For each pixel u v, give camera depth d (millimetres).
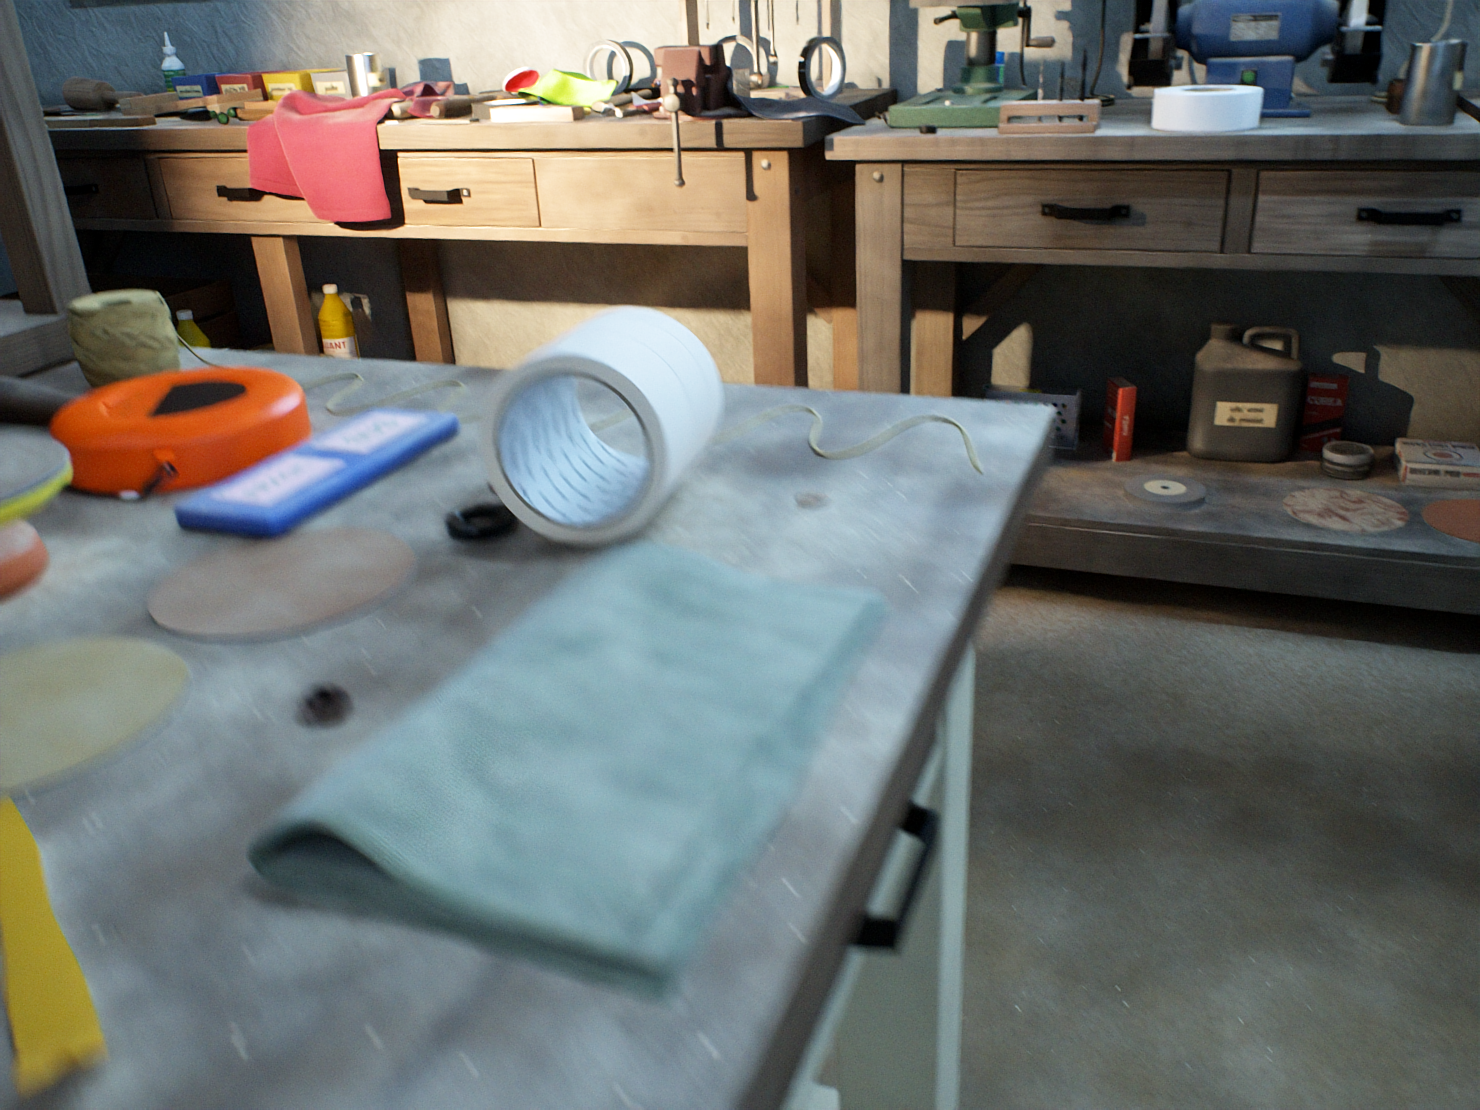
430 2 2778
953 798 836
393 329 3183
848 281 2599
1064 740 1894
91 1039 318
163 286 3234
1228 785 1771
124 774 457
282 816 395
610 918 362
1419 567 1994
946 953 883
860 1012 918
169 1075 326
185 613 574
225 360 1000
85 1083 325
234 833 421
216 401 770
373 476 720
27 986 353
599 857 388
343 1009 345
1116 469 2373
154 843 418
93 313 906
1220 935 1498
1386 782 1760
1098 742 1885
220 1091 320
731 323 2836
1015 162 1962
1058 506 2221
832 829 408
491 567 610
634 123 2075
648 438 588
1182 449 2454
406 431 765
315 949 367
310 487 681
